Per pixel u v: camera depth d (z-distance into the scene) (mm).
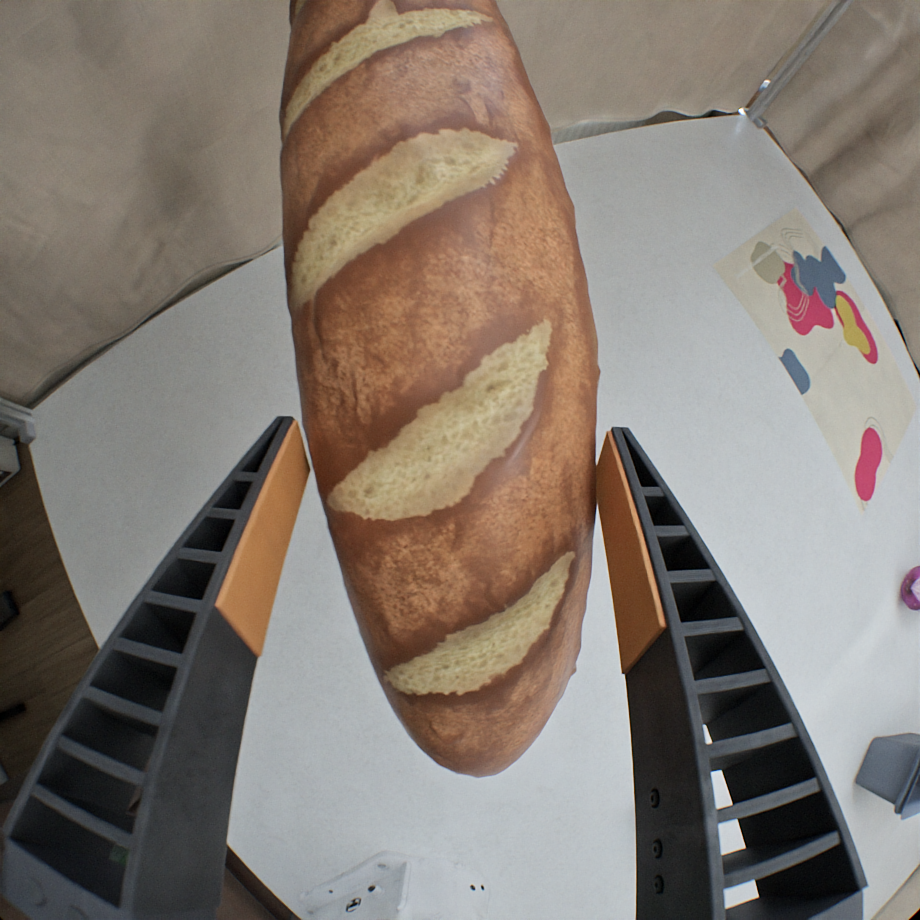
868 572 479
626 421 474
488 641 99
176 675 55
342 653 410
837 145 497
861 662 457
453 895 323
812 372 516
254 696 393
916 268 479
